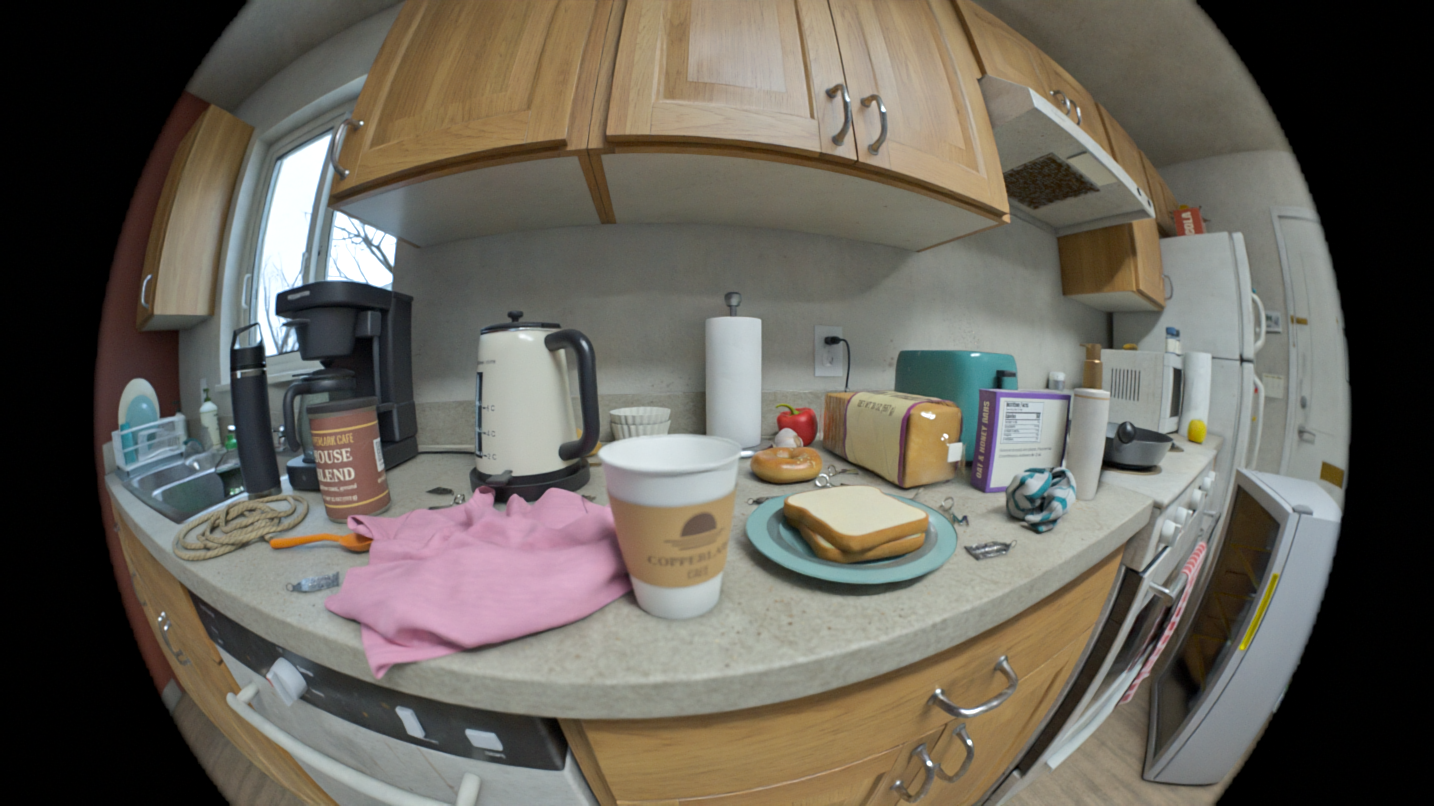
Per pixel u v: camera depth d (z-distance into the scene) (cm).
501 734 18.3
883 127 40.4
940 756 29.0
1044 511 29.4
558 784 20.3
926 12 42.3
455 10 27.6
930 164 46.6
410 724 16.2
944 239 70.7
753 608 23.8
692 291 75.9
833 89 40.5
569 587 21.0
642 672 17.4
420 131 32.8
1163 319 76.2
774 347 80.6
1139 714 42.3
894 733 25.2
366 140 30.0
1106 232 72.1
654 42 36.5
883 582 25.6
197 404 43.2
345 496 28.1
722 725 20.8
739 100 41.0
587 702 16.4
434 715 17.1
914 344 87.0
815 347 81.9
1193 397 54.6
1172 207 73.0
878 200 56.3
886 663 19.7
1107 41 38.0
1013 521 32.4
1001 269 90.1
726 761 21.7
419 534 26.5
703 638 20.6
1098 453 32.5
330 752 15.3
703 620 22.5
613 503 21.6
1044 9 43.2
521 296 69.5
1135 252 63.9
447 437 68.2
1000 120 47.4
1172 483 31.3
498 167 39.8
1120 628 30.7
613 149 41.0
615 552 24.5
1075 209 73.6
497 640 16.7
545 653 17.8
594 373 43.0
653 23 35.8
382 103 29.5
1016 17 54.1
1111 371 80.4
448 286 65.6
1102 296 84.1
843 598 24.2
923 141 46.3
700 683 17.3
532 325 42.4
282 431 50.5
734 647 19.8
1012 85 40.5
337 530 26.1
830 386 84.2
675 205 63.1
